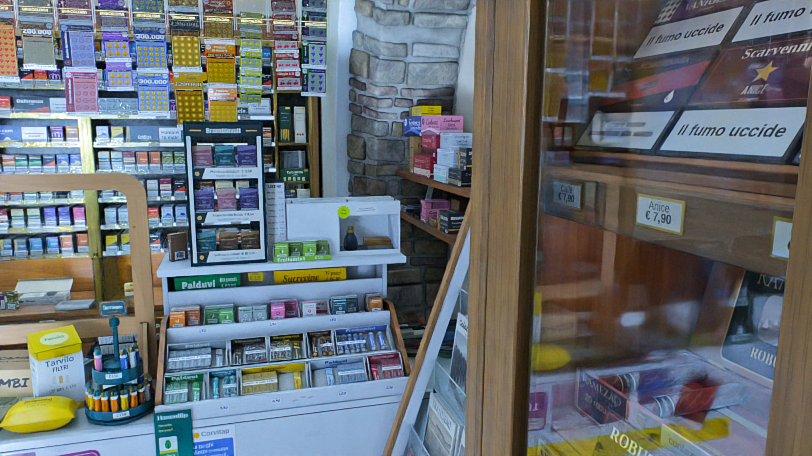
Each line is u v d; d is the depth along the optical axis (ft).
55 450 5.250
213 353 6.148
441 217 7.412
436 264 9.752
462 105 8.919
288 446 5.859
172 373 5.838
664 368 1.975
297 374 6.047
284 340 6.315
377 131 9.045
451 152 7.094
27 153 10.428
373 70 8.770
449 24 8.549
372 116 9.042
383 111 8.993
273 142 10.824
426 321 9.887
